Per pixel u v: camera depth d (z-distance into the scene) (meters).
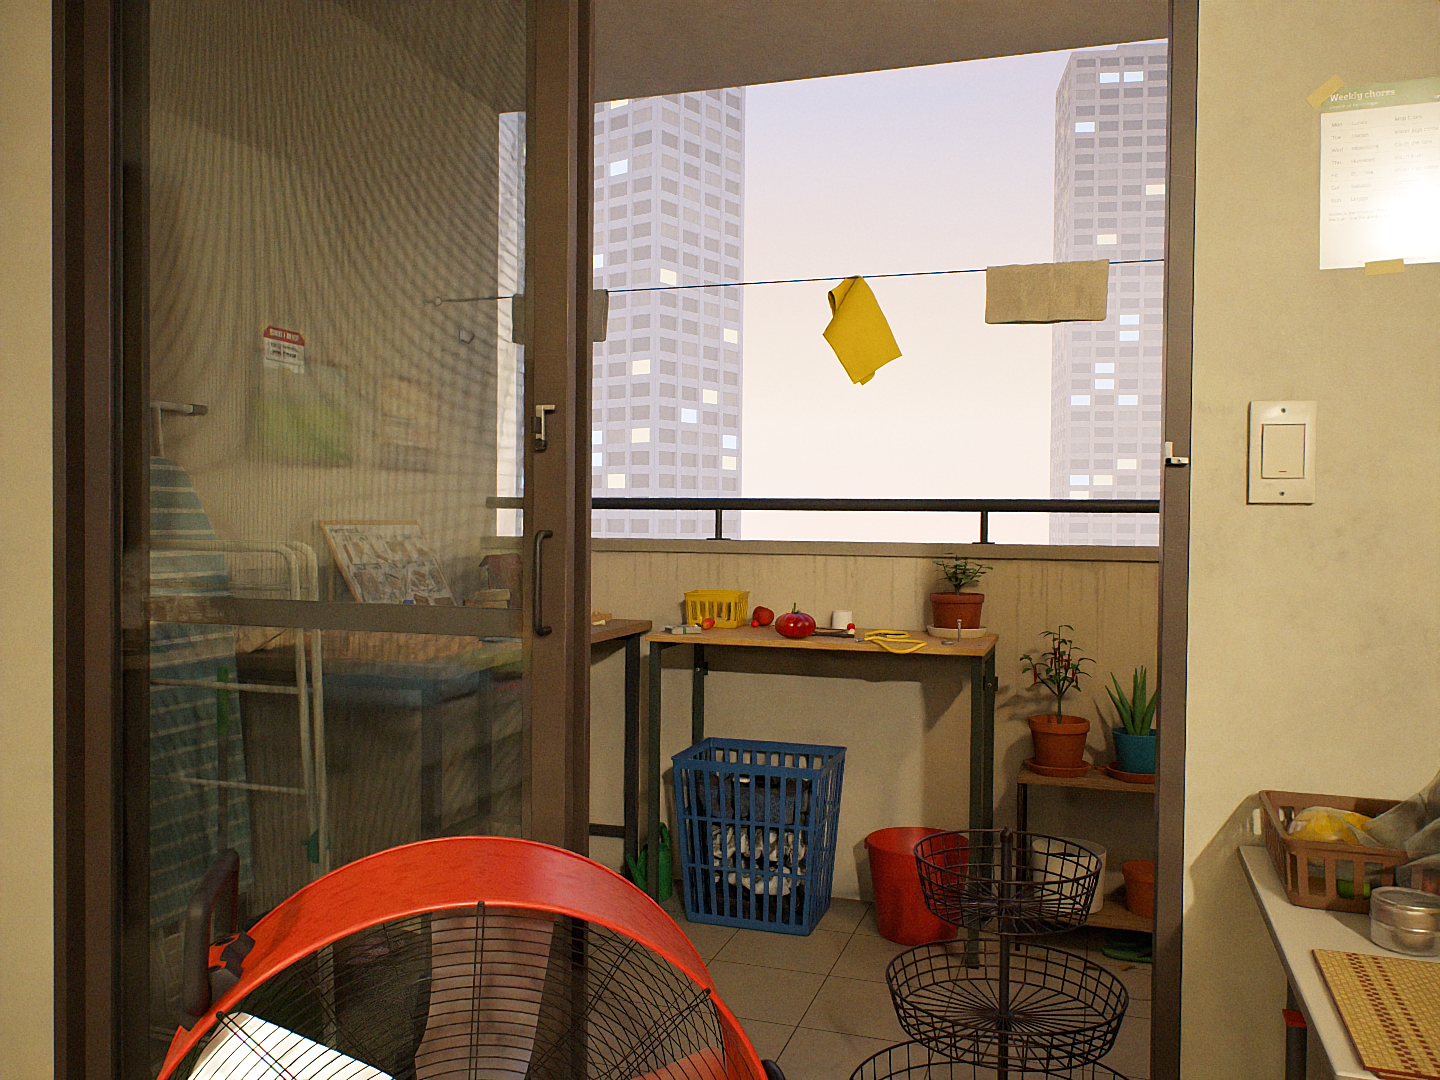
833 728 3.381
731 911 3.135
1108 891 3.148
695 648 3.456
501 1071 1.216
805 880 3.195
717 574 3.485
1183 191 1.389
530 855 1.274
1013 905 1.843
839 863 3.382
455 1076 1.184
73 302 1.951
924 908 2.980
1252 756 1.379
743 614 3.387
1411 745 1.326
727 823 3.208
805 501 3.425
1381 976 0.963
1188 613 1.398
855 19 3.060
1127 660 3.123
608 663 3.603
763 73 3.437
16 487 1.981
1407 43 1.316
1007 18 3.045
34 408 1.965
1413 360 1.319
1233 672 1.384
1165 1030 1.411
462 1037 1.186
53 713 1.958
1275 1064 1.376
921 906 2.980
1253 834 1.380
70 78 1.939
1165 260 1.454
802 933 3.063
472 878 1.164
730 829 3.166
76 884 1.975
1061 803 3.183
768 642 2.991
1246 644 1.379
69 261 1.943
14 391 1.979
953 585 3.266
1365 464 1.336
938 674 3.283
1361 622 1.340
